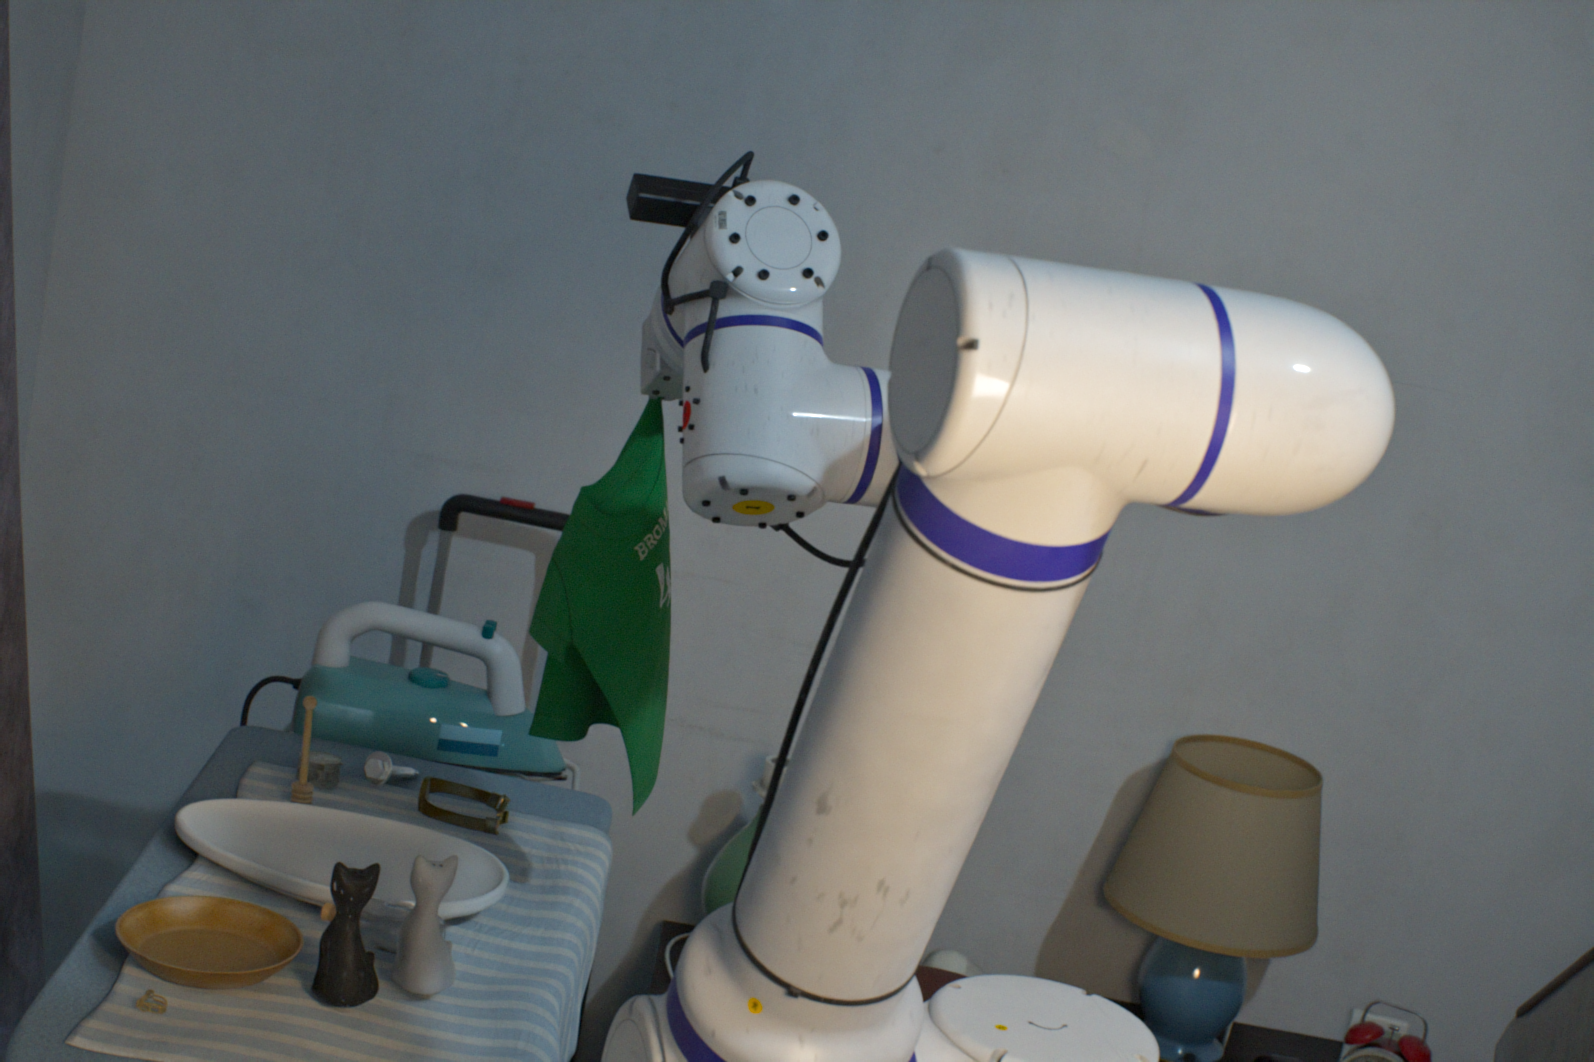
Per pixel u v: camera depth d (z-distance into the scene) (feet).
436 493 11.090
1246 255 10.659
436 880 7.326
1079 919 11.346
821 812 5.407
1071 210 10.662
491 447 11.031
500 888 7.946
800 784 5.450
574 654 7.724
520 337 10.918
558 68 10.657
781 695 11.198
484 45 10.653
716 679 11.200
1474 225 10.572
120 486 11.168
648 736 7.784
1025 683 5.192
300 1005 7.254
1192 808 10.440
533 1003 7.473
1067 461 4.835
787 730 5.643
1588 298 10.609
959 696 5.155
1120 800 11.213
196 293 10.958
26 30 10.040
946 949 11.062
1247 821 10.367
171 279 10.951
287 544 11.181
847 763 5.320
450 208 10.813
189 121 10.795
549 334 10.908
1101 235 10.677
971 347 4.756
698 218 7.058
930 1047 6.103
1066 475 4.857
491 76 10.680
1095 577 11.000
